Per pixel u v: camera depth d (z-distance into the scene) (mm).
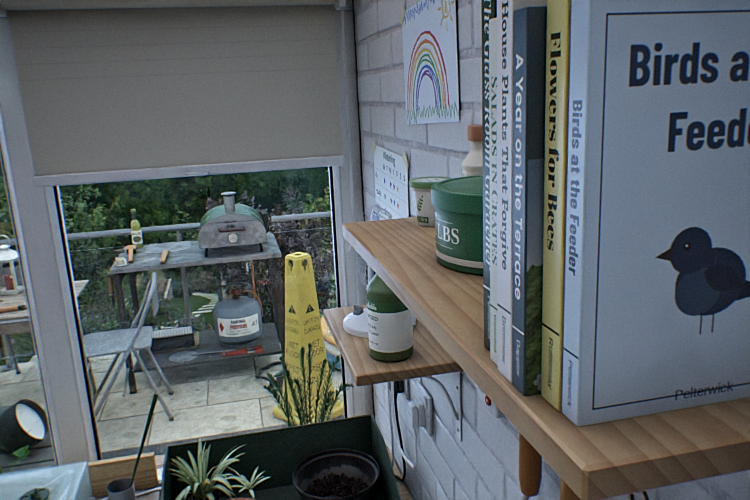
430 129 1139
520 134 339
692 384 343
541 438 338
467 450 1112
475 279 596
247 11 1541
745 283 337
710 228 324
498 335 395
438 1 1031
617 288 319
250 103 1582
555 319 341
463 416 1124
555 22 312
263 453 1548
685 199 317
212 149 1585
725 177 320
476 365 422
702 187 318
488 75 389
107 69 1495
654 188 312
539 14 320
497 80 361
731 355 345
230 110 1575
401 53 1269
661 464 306
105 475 1570
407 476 1579
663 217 317
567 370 336
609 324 323
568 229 321
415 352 1095
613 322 323
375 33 1464
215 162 1594
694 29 298
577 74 299
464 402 1105
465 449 1122
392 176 1427
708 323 337
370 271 1112
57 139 1501
